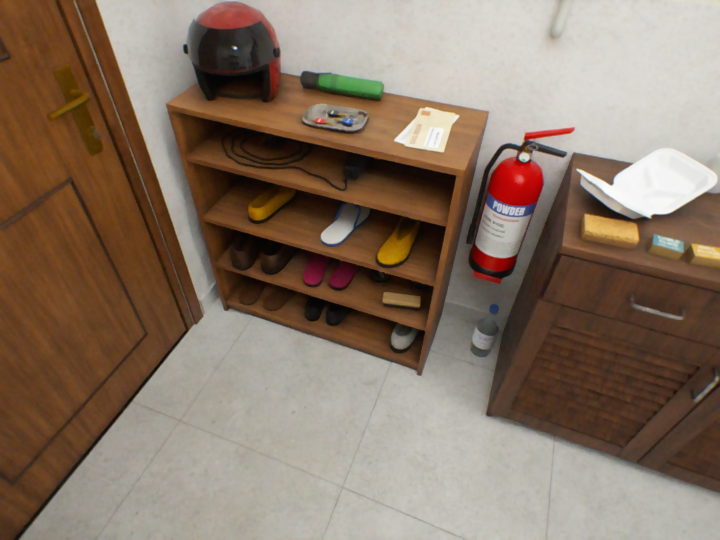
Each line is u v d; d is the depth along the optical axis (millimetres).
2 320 1143
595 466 1545
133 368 1648
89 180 1263
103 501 1448
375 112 1323
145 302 1610
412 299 1616
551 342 1280
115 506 1438
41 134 1107
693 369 1174
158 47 1354
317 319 1866
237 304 1919
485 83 1306
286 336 1884
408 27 1284
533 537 1396
